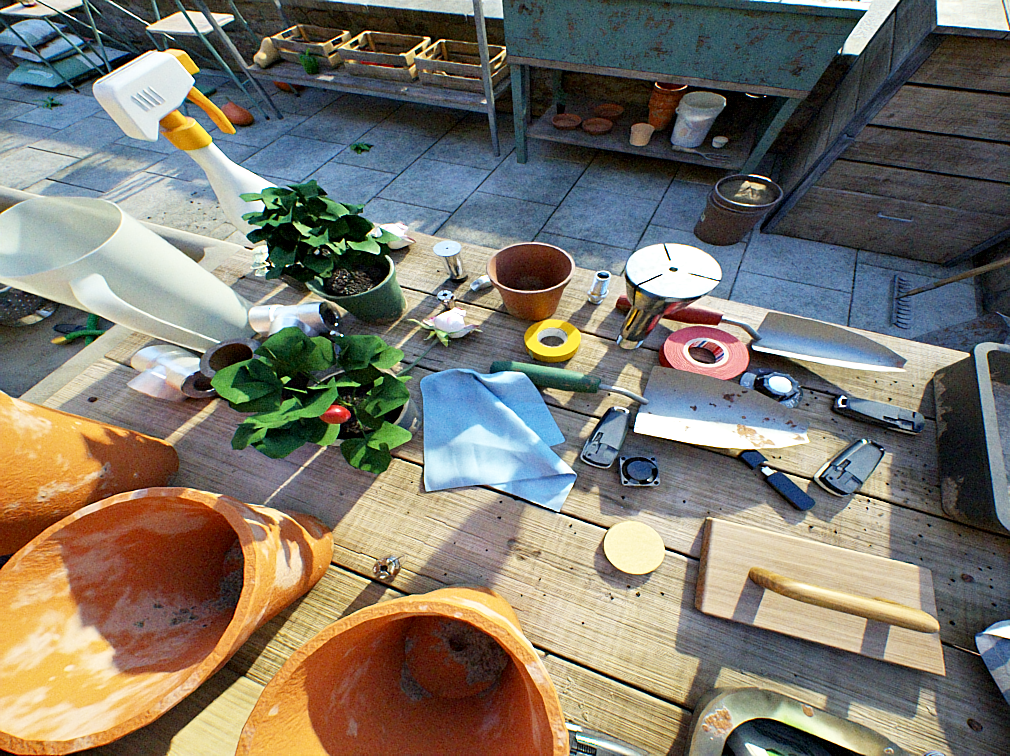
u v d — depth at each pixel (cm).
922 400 35.5
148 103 28.1
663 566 29.0
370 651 22.3
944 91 105.2
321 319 37.2
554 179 191.0
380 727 21.0
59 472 24.0
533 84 205.3
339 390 31.0
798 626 25.7
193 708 22.2
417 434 34.9
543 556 29.5
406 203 184.7
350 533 30.7
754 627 26.9
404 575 29.0
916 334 138.8
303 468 33.5
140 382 33.2
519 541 30.1
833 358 36.4
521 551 29.7
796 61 122.4
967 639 26.3
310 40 202.6
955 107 107.8
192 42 248.8
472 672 25.4
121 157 209.6
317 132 218.6
